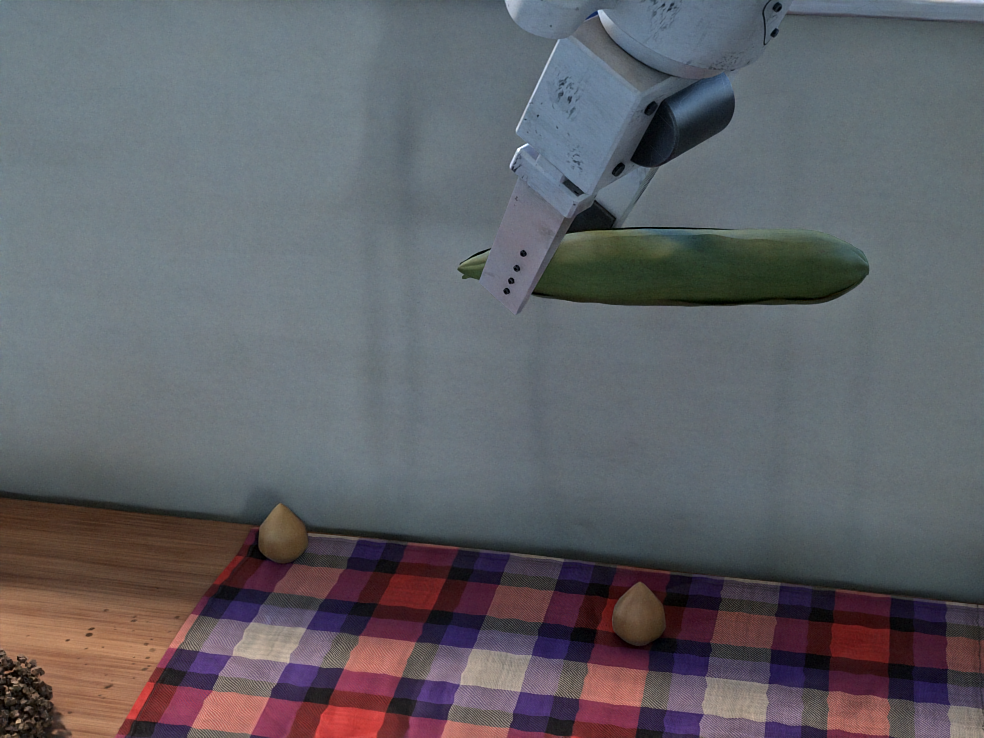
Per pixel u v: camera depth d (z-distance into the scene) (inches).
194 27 39.89
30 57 41.06
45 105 41.54
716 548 43.32
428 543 44.99
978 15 35.79
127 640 40.92
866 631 40.83
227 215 41.89
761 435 41.66
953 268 38.83
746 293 31.13
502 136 39.57
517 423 42.86
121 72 40.76
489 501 44.04
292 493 45.14
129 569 43.38
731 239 31.08
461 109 39.48
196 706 38.76
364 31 39.11
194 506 45.96
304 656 40.24
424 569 43.17
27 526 45.07
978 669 39.58
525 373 42.19
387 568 43.22
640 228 31.69
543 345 41.75
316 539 44.35
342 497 44.89
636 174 31.01
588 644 40.53
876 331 39.88
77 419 45.46
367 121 40.07
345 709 38.61
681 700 38.77
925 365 40.01
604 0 26.70
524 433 42.95
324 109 40.15
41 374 45.05
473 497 44.08
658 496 42.99
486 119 39.47
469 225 40.73
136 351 44.15
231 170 41.33
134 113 41.17
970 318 39.28
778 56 37.49
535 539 44.28
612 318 41.07
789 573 43.23
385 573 43.04
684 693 38.98
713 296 31.13
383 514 44.87
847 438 41.24
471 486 43.95
